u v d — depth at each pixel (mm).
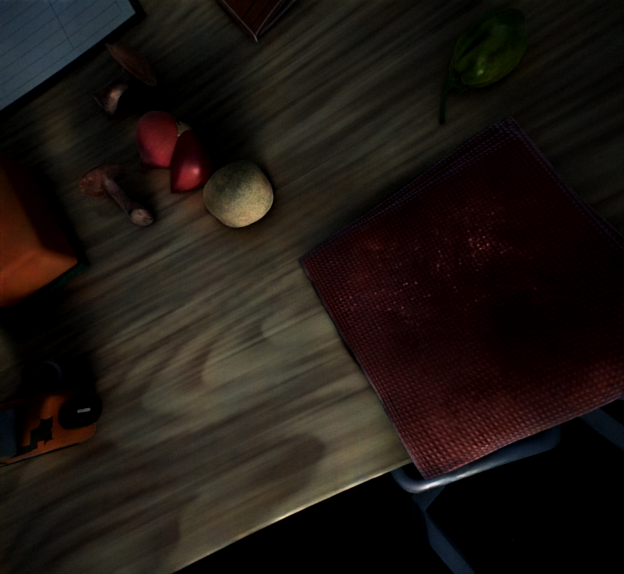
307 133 281
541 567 863
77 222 320
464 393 196
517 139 232
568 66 241
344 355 236
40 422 236
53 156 343
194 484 244
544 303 207
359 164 264
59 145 344
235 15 316
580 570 848
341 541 968
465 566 780
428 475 203
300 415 235
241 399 248
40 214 295
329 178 268
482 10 264
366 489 976
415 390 205
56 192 333
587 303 200
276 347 250
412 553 602
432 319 219
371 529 956
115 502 255
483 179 231
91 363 285
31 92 360
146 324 281
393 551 935
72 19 366
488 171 231
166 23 342
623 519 848
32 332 305
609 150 224
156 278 288
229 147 298
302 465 228
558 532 868
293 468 229
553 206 217
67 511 263
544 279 210
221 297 270
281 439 235
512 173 227
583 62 239
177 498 245
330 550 971
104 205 317
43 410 239
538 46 249
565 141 231
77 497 263
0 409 244
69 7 370
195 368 262
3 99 366
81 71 356
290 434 234
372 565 941
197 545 235
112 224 311
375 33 284
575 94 236
